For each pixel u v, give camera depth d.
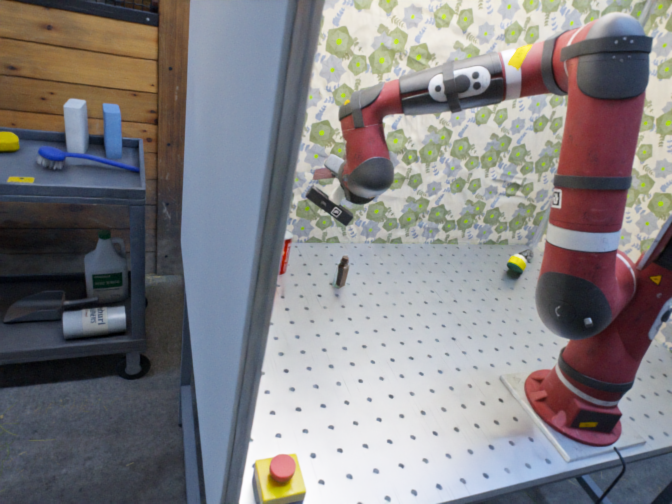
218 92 0.592
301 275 1.291
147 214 2.221
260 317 0.436
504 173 1.580
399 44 1.218
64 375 1.748
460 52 1.288
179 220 2.275
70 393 1.686
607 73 0.645
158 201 2.185
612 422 0.951
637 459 0.993
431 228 1.603
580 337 0.773
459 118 1.402
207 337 0.698
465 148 1.469
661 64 1.377
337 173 1.086
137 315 1.623
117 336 1.719
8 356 1.526
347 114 0.879
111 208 2.144
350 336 1.105
